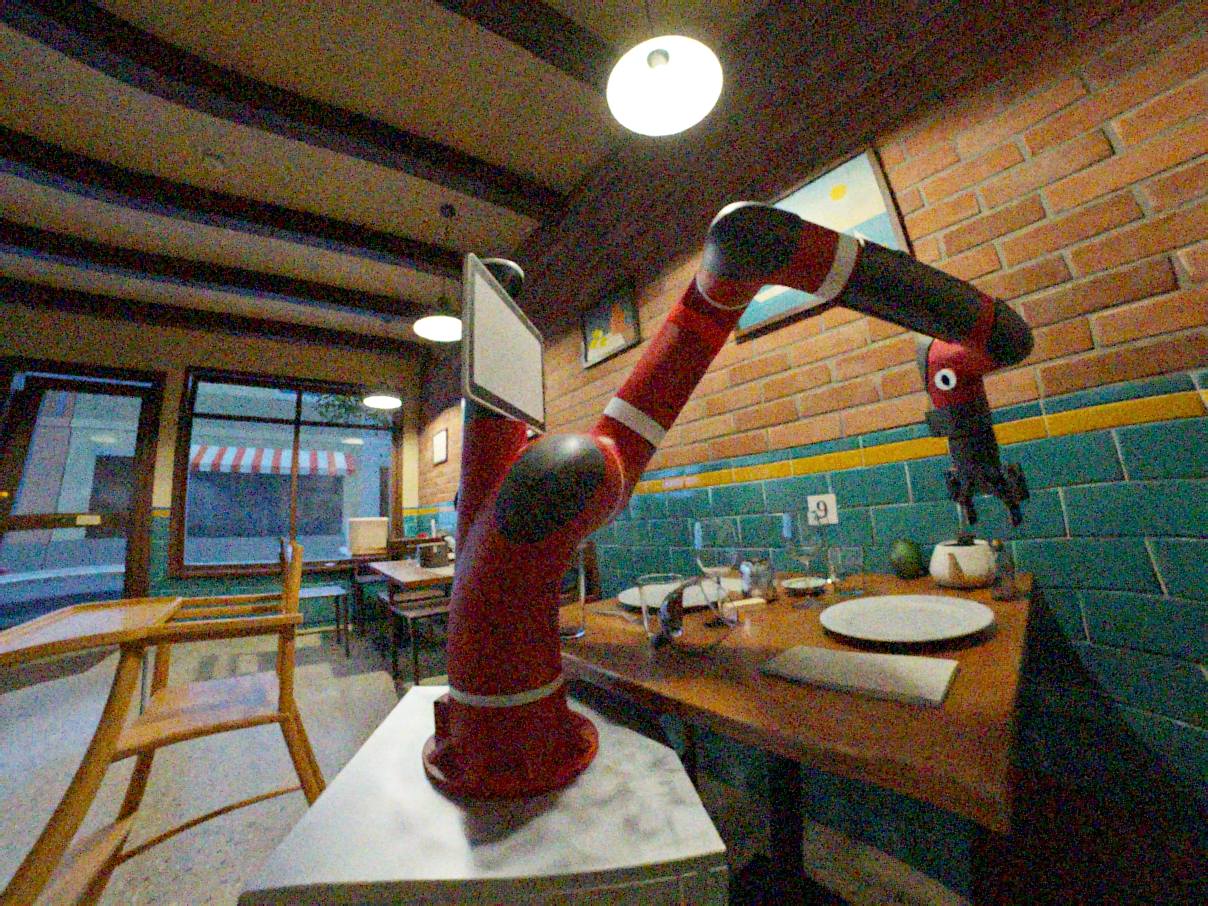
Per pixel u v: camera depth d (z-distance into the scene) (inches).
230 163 67.02
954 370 22.75
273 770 49.98
